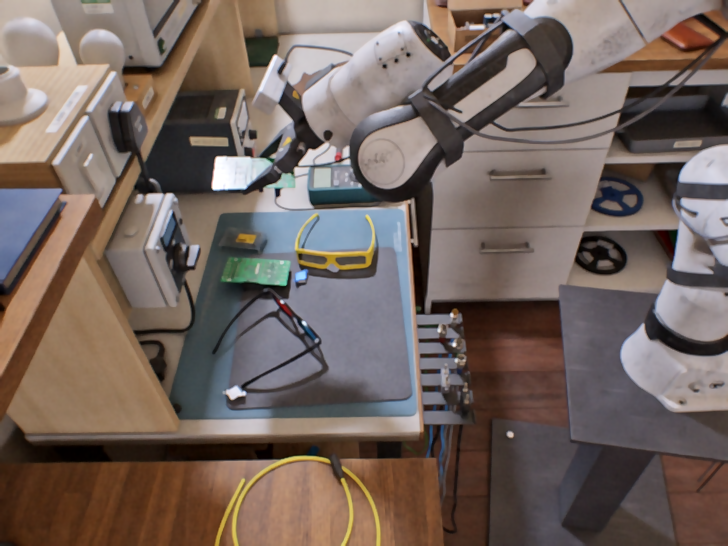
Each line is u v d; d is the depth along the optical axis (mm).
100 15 787
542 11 551
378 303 998
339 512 755
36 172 540
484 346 1840
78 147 577
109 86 647
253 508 761
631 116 1633
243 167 833
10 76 565
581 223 1624
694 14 568
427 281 1824
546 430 1617
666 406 948
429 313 1937
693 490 1501
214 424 849
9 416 863
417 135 594
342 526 742
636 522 1436
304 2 1725
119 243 642
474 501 1497
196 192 1236
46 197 472
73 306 639
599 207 1714
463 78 568
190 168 1184
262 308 997
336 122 708
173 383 898
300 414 855
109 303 639
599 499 1304
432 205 1588
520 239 1668
